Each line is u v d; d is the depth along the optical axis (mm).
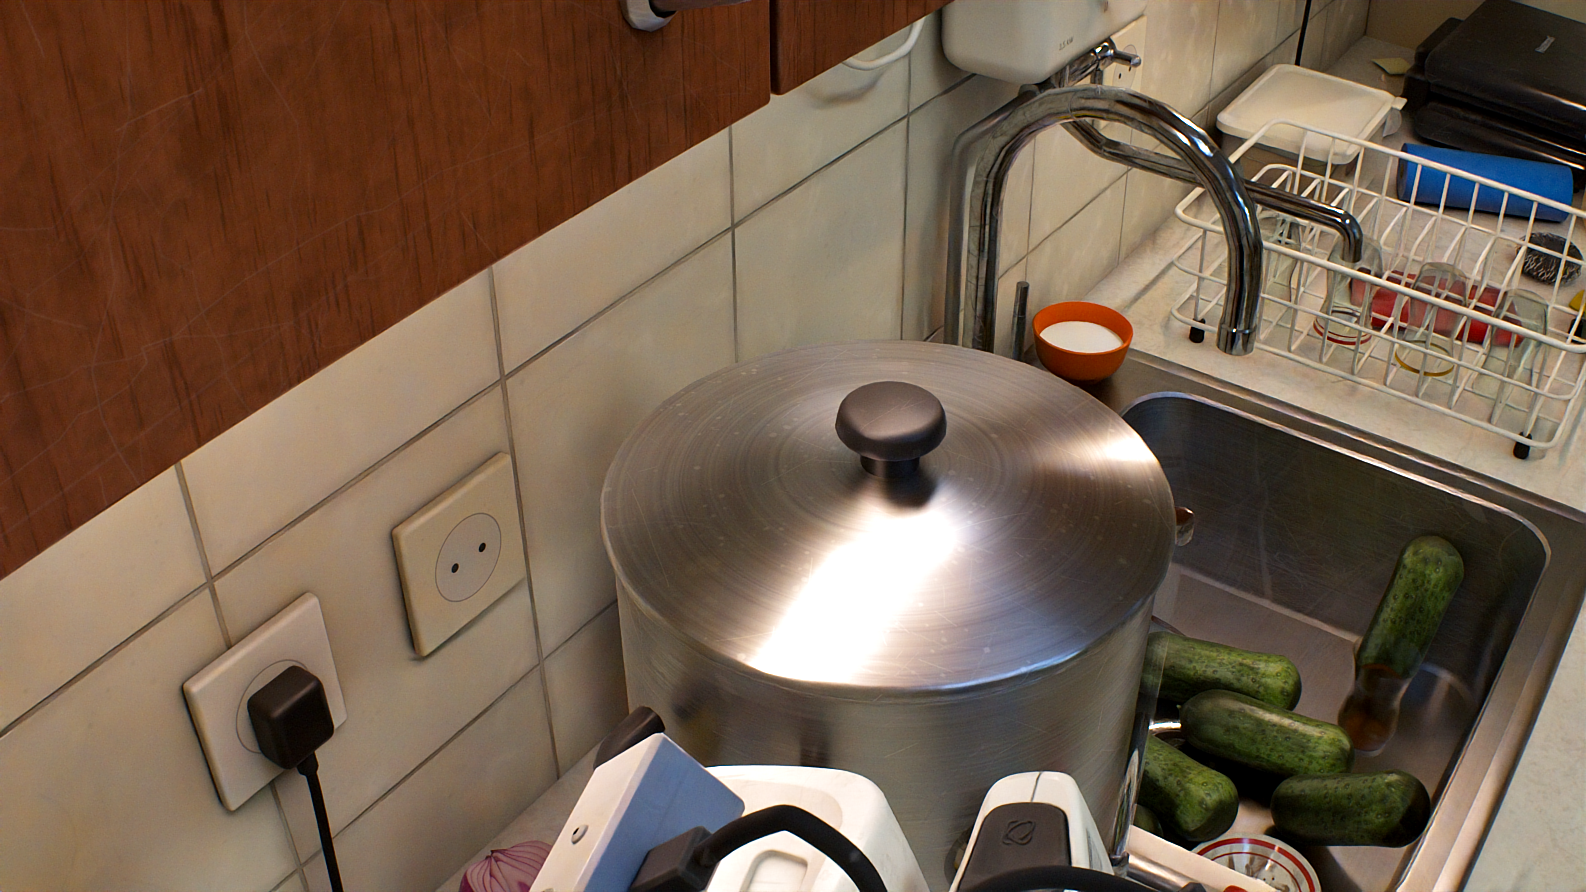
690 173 925
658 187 905
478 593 879
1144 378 1395
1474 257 1587
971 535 582
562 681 995
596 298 893
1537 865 954
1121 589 574
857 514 591
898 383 613
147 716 708
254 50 262
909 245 1181
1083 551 584
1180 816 1165
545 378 880
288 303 290
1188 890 301
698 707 582
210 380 280
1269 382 1396
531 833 993
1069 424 648
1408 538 1310
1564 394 1385
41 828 670
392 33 288
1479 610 1296
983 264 1129
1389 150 1498
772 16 391
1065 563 579
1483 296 1494
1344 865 1177
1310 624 1397
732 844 288
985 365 687
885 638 551
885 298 1178
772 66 399
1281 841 1199
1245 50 1676
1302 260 1324
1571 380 1404
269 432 719
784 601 563
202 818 761
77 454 259
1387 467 1295
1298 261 1571
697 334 990
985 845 345
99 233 248
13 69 223
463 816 952
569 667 996
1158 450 1406
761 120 966
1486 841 973
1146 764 1197
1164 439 1401
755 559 578
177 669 716
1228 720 1235
